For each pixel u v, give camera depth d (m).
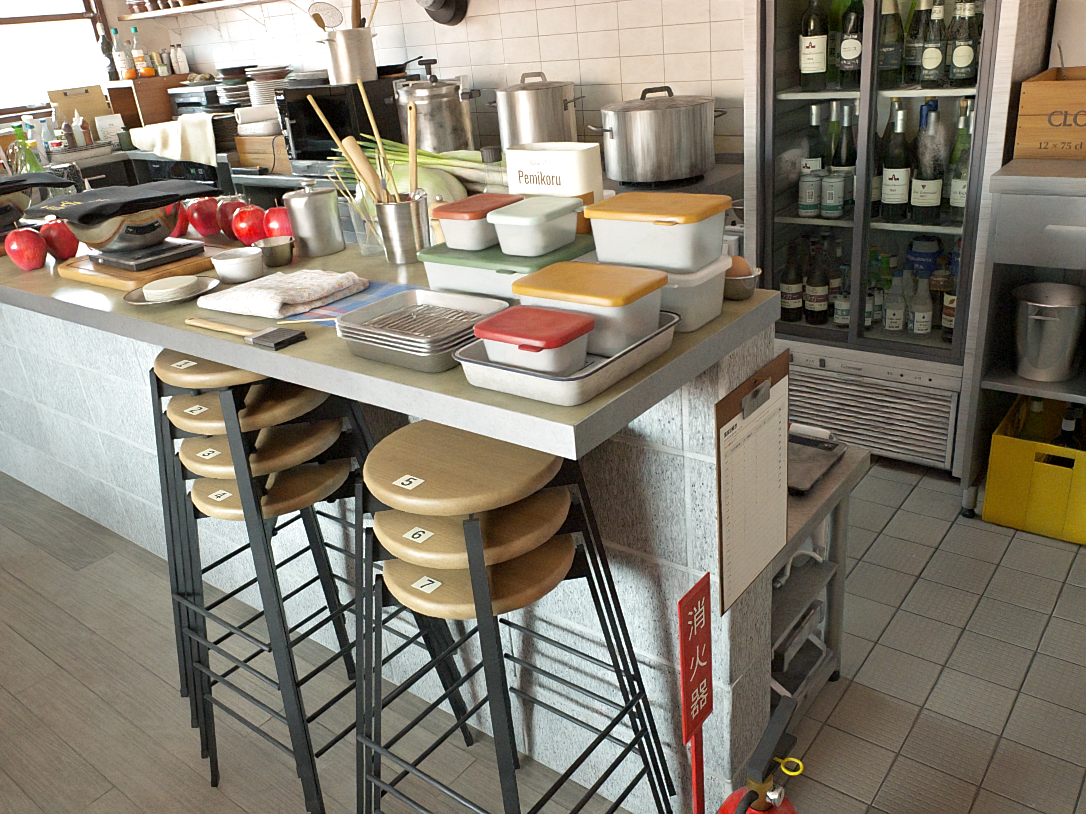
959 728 1.800
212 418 1.412
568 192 1.329
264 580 1.438
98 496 2.834
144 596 2.515
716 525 1.291
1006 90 2.176
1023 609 2.111
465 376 1.087
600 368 0.966
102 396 2.511
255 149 4.315
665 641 1.451
